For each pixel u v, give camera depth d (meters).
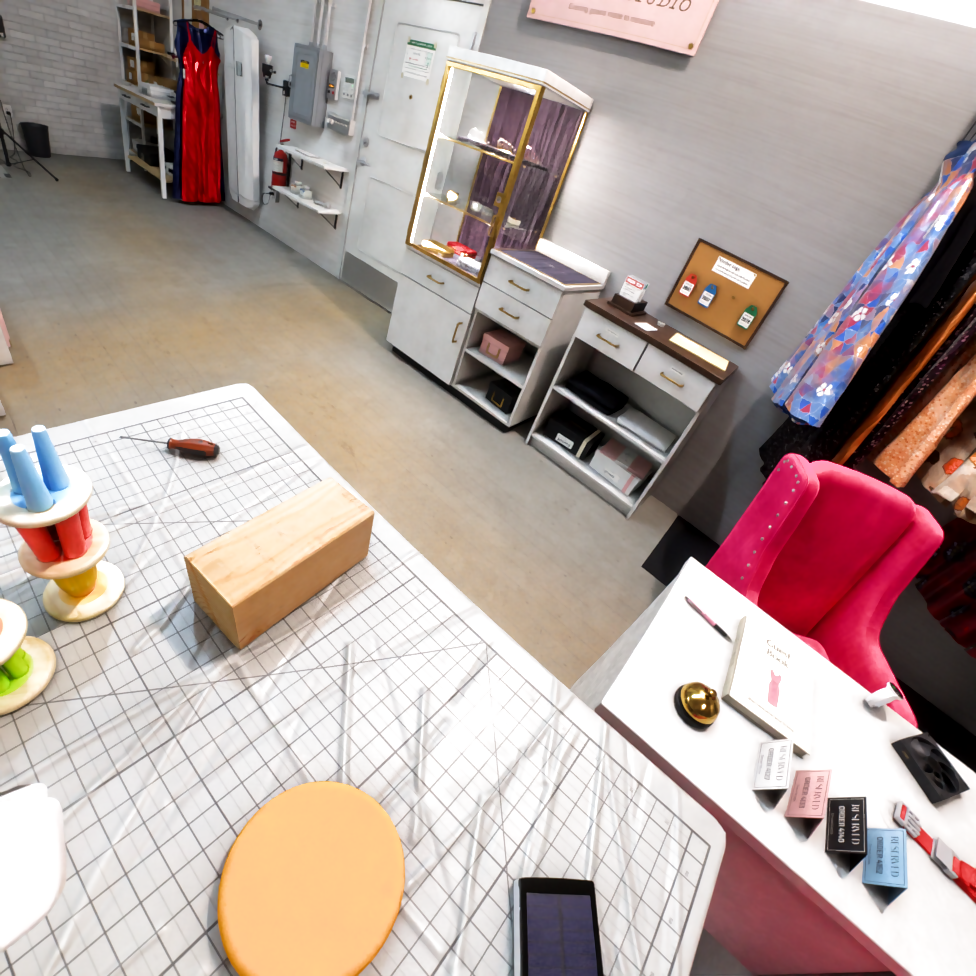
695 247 2.097
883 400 1.461
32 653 0.389
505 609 1.772
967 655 1.901
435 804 0.418
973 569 1.610
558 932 0.348
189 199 4.261
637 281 2.151
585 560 2.119
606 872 0.410
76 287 2.559
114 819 0.330
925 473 1.514
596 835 0.435
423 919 0.345
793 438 1.919
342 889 0.328
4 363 1.866
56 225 3.137
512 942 0.349
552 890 0.371
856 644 1.366
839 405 1.675
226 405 0.770
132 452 0.625
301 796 0.369
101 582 0.463
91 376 2.014
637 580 2.119
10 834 0.123
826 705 0.898
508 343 2.610
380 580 0.603
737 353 2.165
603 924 0.376
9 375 1.847
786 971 0.726
